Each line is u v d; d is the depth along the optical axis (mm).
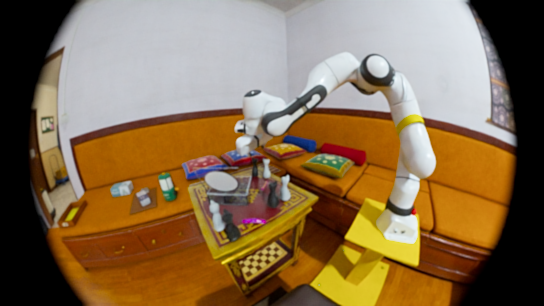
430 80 663
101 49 458
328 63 392
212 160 1239
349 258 730
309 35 1602
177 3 831
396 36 779
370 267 450
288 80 2132
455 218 296
